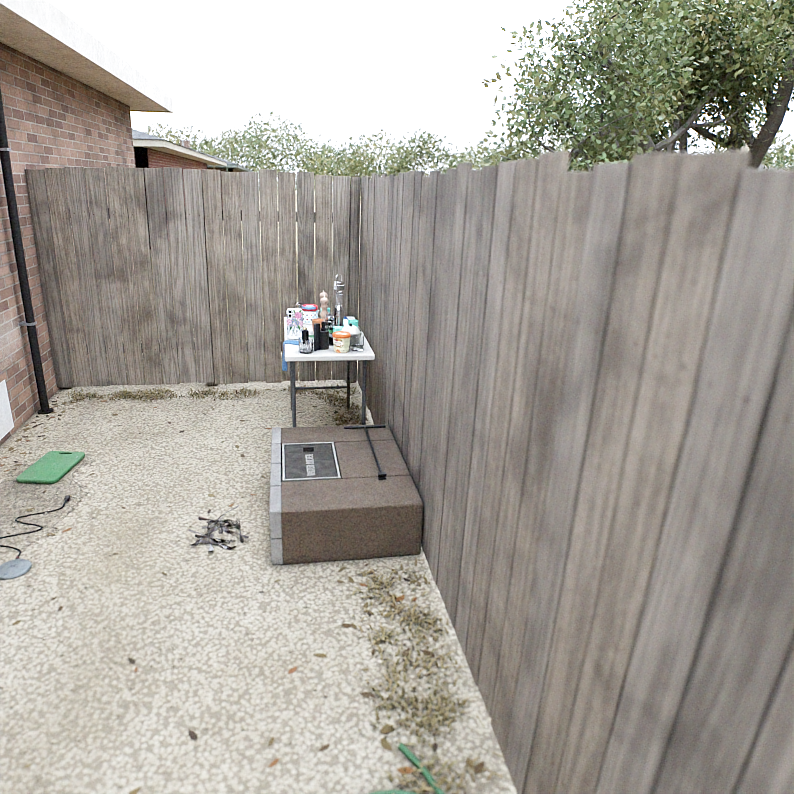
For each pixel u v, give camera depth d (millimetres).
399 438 3378
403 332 3188
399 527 2803
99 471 3551
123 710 1947
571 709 1352
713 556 884
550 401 1439
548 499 1456
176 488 3400
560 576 1398
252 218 4651
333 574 2711
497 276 1774
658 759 1021
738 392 828
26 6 3203
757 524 800
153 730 1881
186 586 2580
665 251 980
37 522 2993
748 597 817
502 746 1816
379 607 2509
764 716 791
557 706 1425
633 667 1100
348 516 2731
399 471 3085
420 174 2712
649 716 1049
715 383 874
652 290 1021
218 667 2152
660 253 995
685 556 949
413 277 2916
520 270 1602
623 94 8103
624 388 1117
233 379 5078
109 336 4759
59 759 1757
